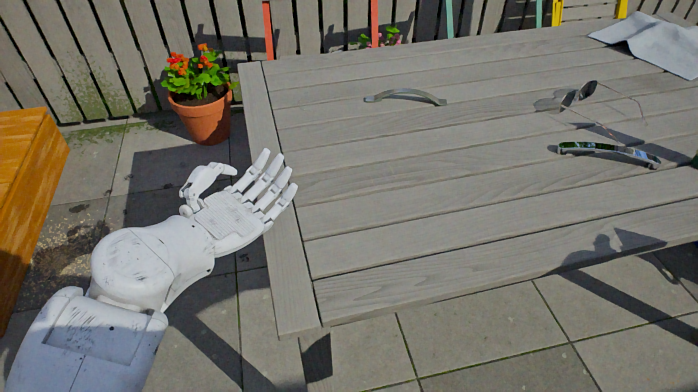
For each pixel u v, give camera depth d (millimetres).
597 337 1350
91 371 335
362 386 1245
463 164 806
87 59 1895
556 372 1272
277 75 1037
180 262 432
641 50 1113
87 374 333
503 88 994
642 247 670
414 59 1092
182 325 1381
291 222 705
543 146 843
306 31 2030
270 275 632
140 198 1786
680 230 691
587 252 660
